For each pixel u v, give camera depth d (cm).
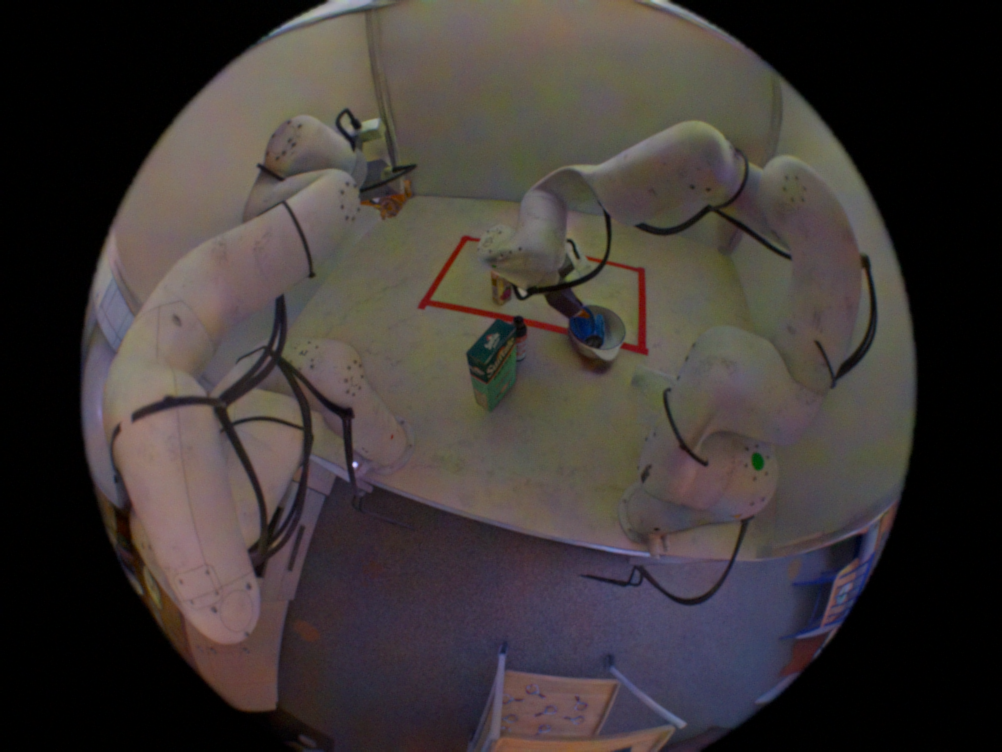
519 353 66.9
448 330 75.2
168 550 7.7
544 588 119.4
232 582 12.0
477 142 88.5
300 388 31.5
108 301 37.6
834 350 15.6
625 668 95.2
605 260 46.8
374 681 93.7
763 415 20.5
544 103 71.0
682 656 93.2
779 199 14.7
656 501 40.4
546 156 87.6
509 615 113.7
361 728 73.9
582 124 74.1
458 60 61.3
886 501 11.5
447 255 90.4
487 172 98.4
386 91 72.9
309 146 21.7
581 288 81.4
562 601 115.9
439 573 124.0
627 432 60.7
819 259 13.8
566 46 50.9
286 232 18.9
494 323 52.9
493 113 77.7
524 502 54.8
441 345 73.0
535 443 60.4
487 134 85.1
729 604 103.0
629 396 64.7
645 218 30.4
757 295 73.2
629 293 80.4
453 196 110.6
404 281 85.3
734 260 89.1
